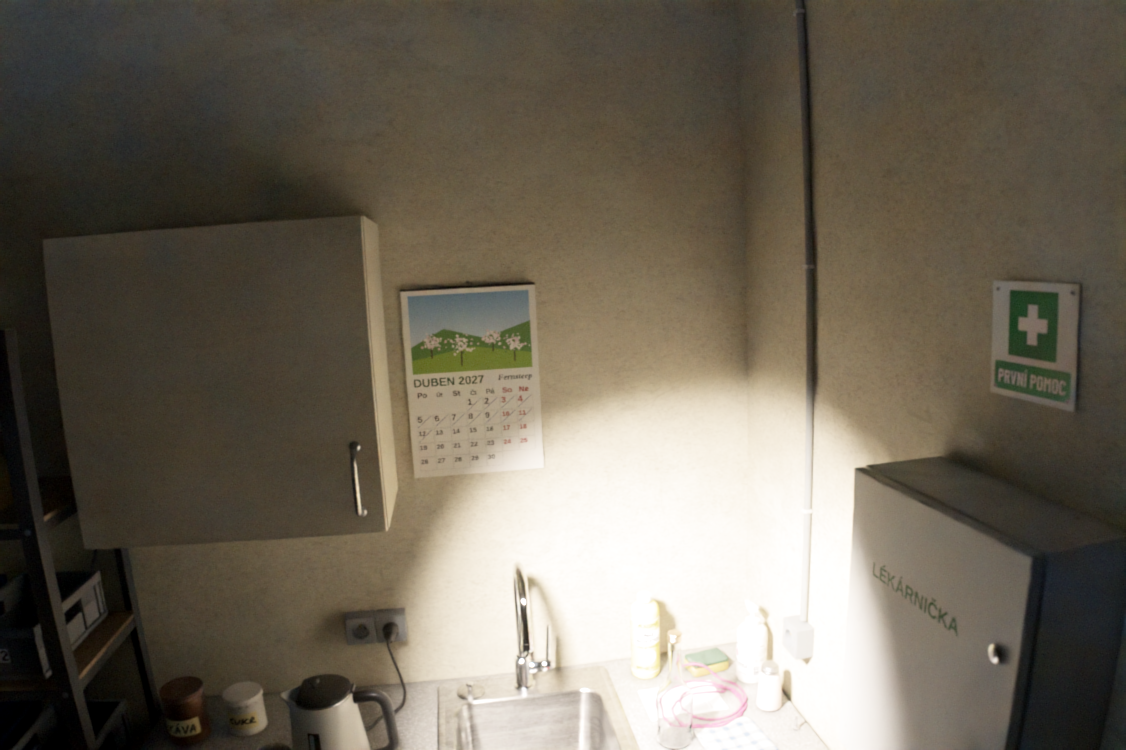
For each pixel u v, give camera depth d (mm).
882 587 951
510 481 1713
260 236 1268
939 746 819
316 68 1523
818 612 1456
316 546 1659
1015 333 868
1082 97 726
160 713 1623
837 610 1376
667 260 1706
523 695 1663
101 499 1277
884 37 1091
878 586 962
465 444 1676
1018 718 697
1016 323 865
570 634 1790
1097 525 725
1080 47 718
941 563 821
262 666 1674
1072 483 787
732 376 1769
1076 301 764
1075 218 759
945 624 812
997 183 882
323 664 1698
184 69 1476
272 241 1272
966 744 767
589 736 1682
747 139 1665
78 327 1232
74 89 1440
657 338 1726
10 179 1440
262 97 1513
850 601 1039
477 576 1731
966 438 982
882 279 1171
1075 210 757
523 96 1604
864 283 1227
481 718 1646
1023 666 687
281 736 1505
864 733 999
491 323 1650
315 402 1322
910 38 1025
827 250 1345
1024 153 828
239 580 1639
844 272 1290
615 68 1628
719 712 1557
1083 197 743
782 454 1602
